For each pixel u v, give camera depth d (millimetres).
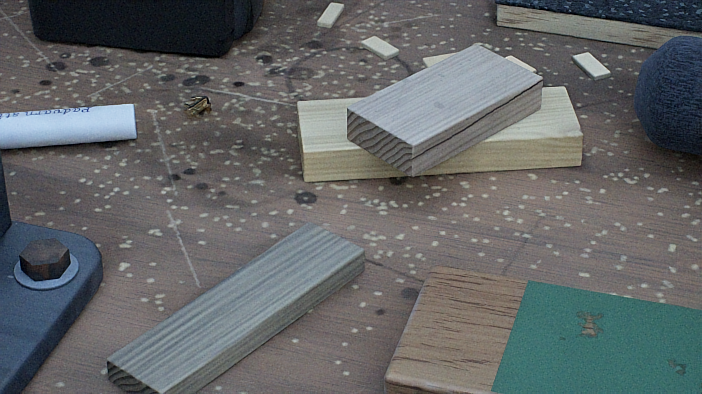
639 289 706
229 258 725
